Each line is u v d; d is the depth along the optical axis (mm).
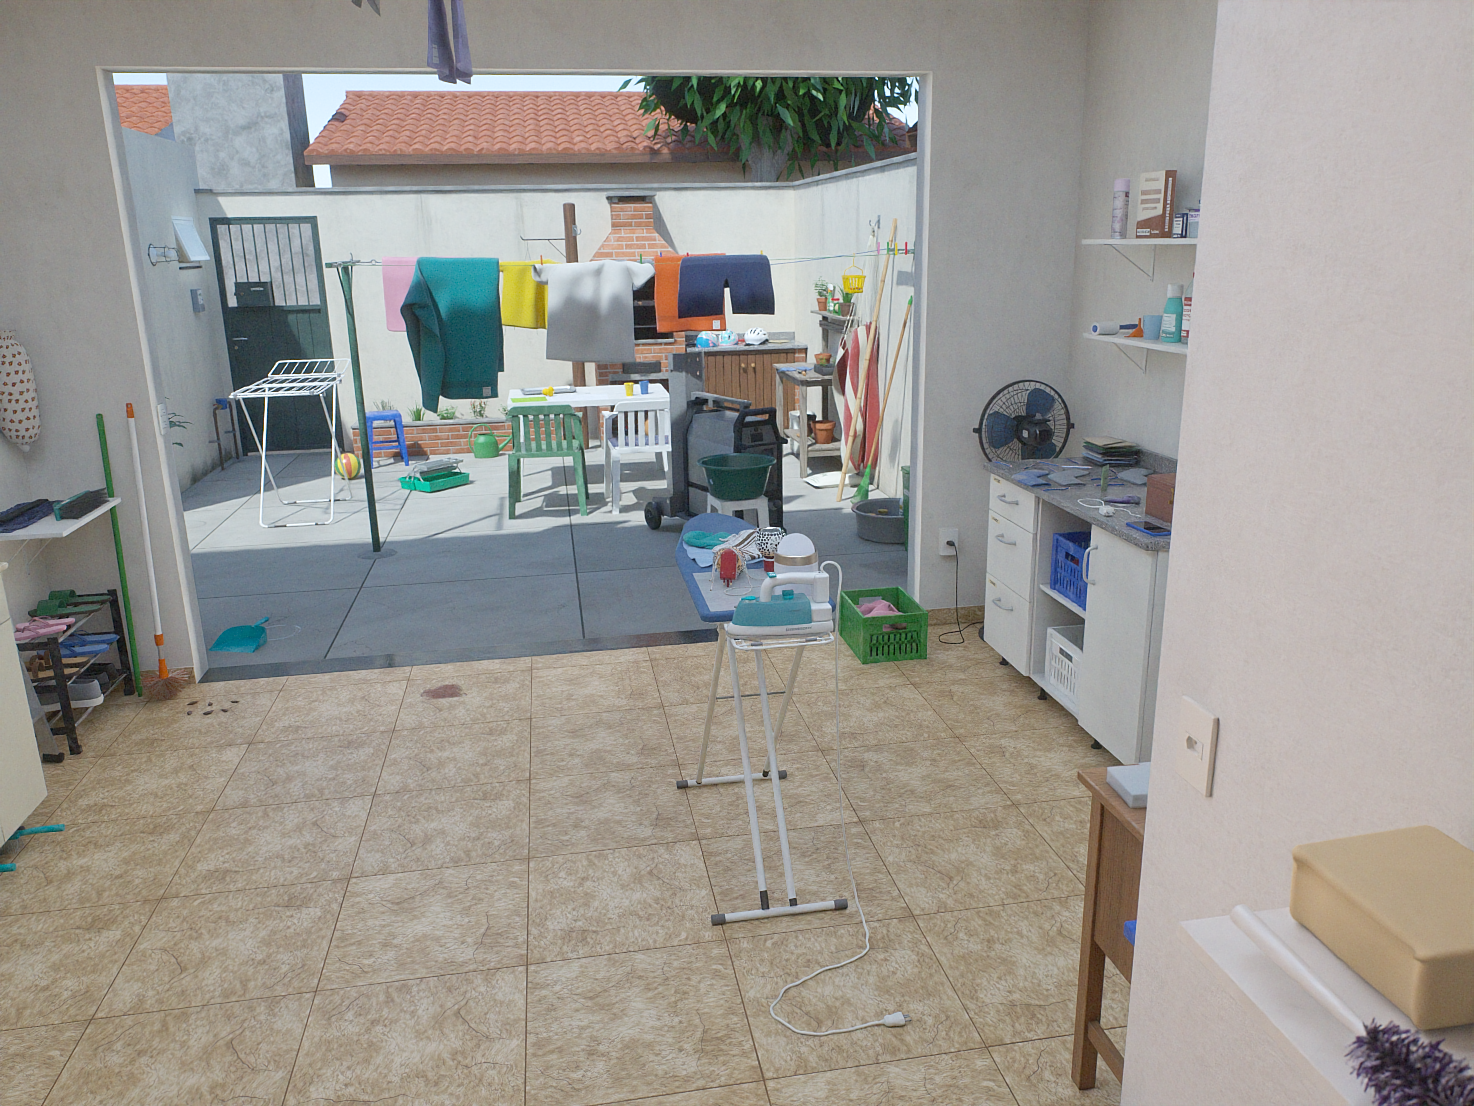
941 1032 2626
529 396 8385
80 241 4304
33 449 4471
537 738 4230
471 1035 2648
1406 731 1211
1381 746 1250
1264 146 1381
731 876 3287
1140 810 2129
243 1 4188
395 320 6446
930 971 2845
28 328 4352
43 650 4411
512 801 3756
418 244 9926
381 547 6969
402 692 4692
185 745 4230
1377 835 1124
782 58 4584
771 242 10474
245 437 10103
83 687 4313
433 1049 2604
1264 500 1427
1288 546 1386
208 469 9363
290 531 7401
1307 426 1337
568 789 3831
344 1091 2480
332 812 3706
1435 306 1133
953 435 5156
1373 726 1261
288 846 3501
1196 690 1611
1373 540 1241
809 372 8772
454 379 6157
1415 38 1136
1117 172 4613
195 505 8211
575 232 9529
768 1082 2481
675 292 6684
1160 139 4281
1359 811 1292
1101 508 3757
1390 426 1205
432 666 4975
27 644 4034
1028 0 4697
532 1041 2623
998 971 2840
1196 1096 1684
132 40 4158
